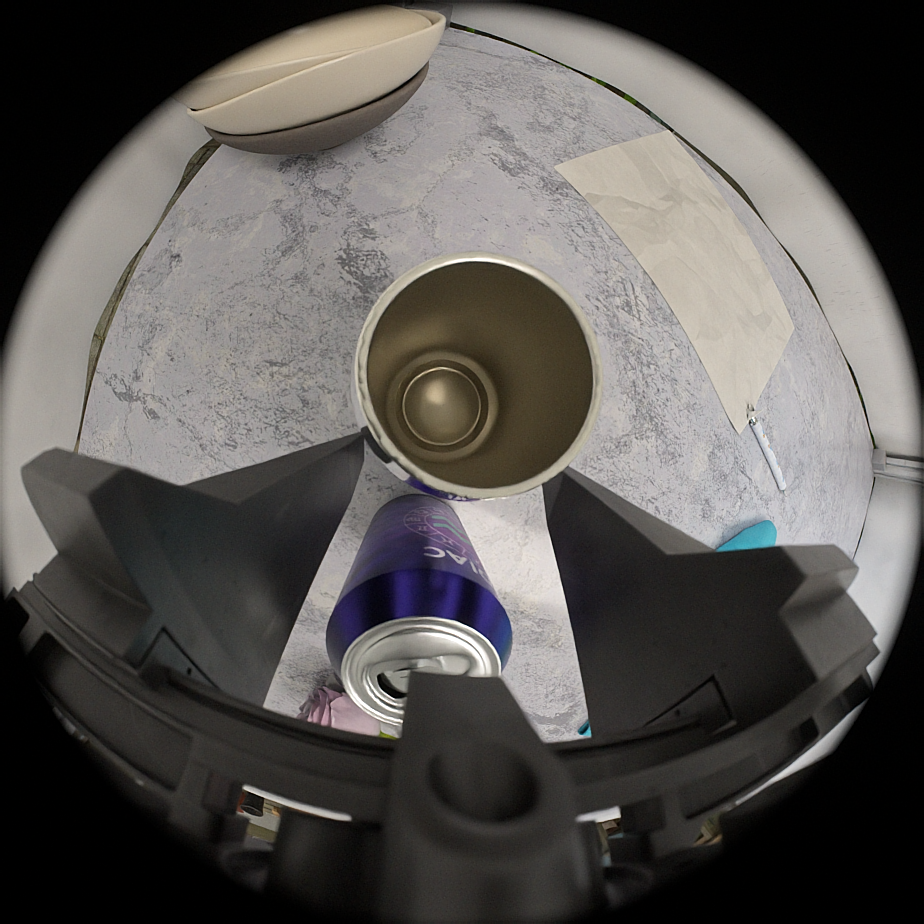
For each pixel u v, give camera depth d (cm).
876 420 27.3
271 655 5.5
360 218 16.2
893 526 25.3
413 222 16.7
